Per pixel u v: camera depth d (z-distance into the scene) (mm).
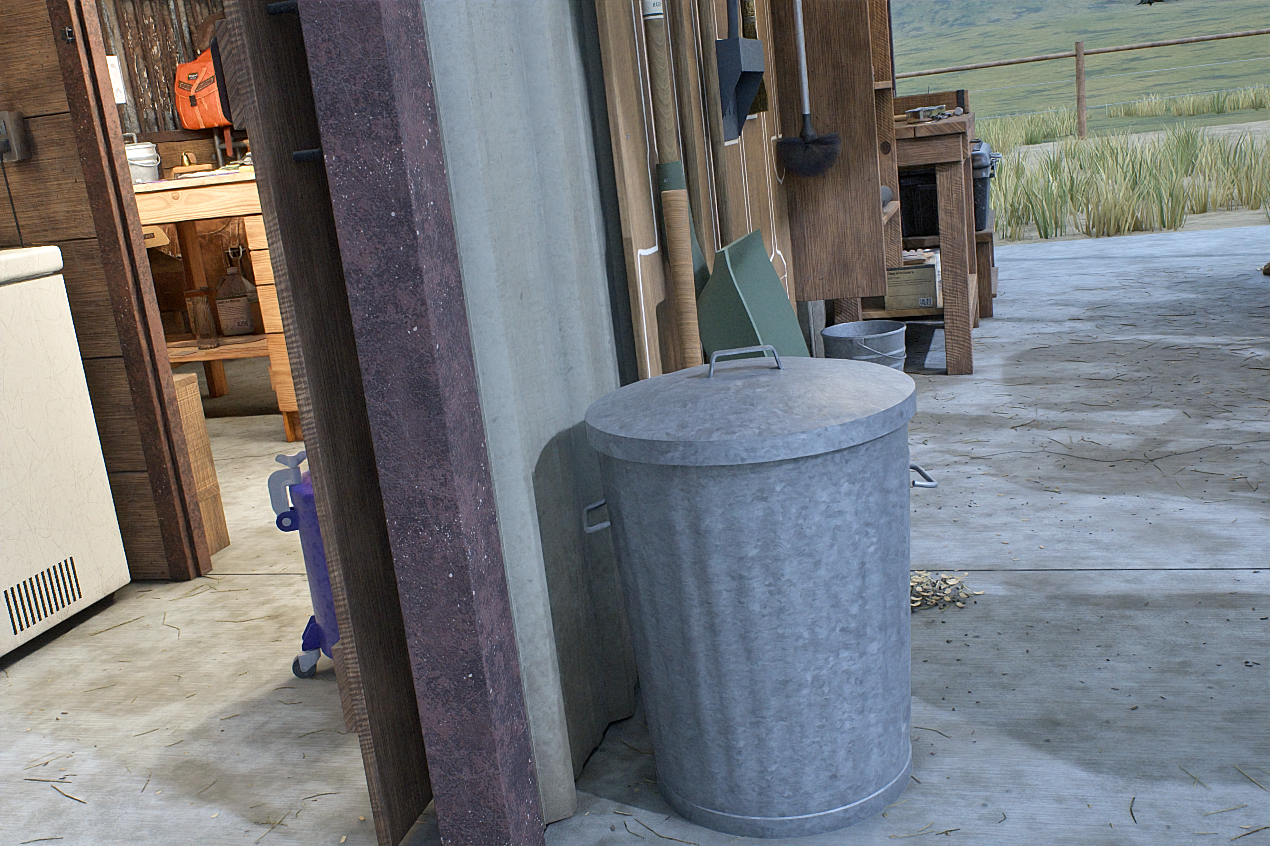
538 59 1842
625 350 2237
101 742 2256
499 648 1573
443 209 1470
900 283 4384
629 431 1625
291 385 4374
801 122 3552
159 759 2165
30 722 2376
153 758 2171
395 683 1789
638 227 2174
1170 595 2347
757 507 1581
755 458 1548
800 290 3678
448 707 1559
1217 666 2056
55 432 2782
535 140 1863
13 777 2161
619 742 2037
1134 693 2000
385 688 1759
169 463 3025
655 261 2267
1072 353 4420
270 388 5562
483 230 1613
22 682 2573
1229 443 3208
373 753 1720
